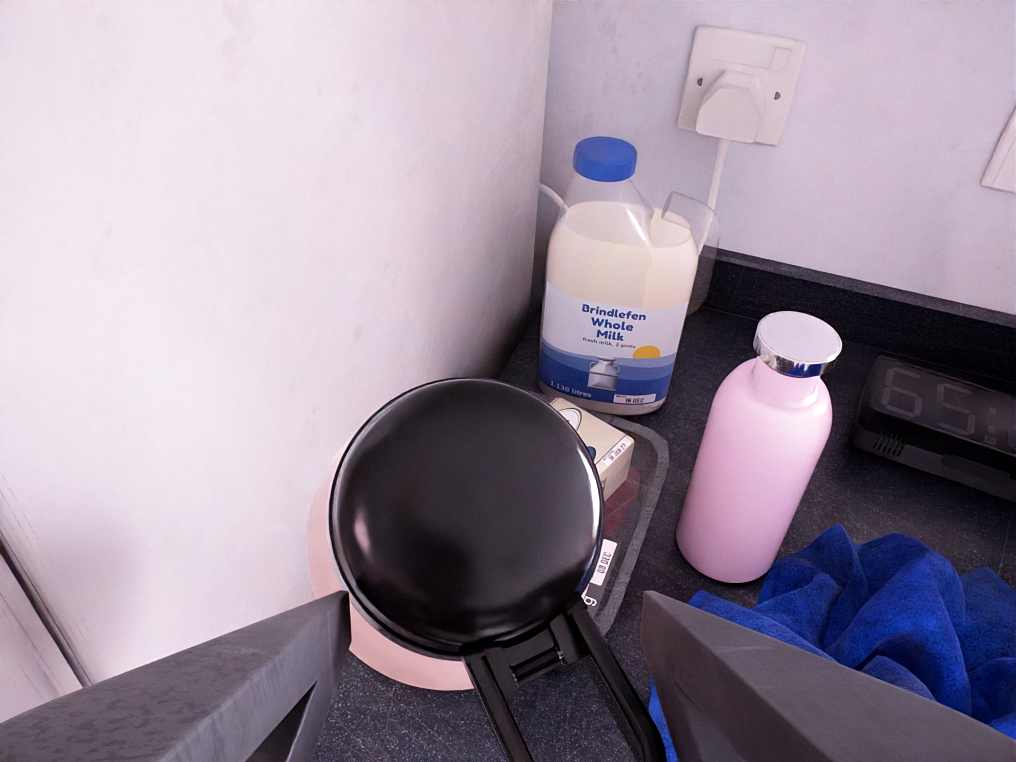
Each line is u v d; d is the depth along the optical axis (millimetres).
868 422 637
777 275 743
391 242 476
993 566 582
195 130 291
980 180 649
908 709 87
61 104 234
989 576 570
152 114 269
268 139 334
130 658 339
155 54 263
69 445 273
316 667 122
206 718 85
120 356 285
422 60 451
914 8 593
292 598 477
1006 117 616
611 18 672
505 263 717
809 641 510
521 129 657
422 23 439
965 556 587
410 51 434
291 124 347
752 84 643
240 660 103
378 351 501
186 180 293
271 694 104
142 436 308
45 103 229
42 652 303
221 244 323
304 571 483
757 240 748
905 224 692
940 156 649
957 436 611
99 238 262
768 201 722
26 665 283
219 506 374
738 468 491
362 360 482
